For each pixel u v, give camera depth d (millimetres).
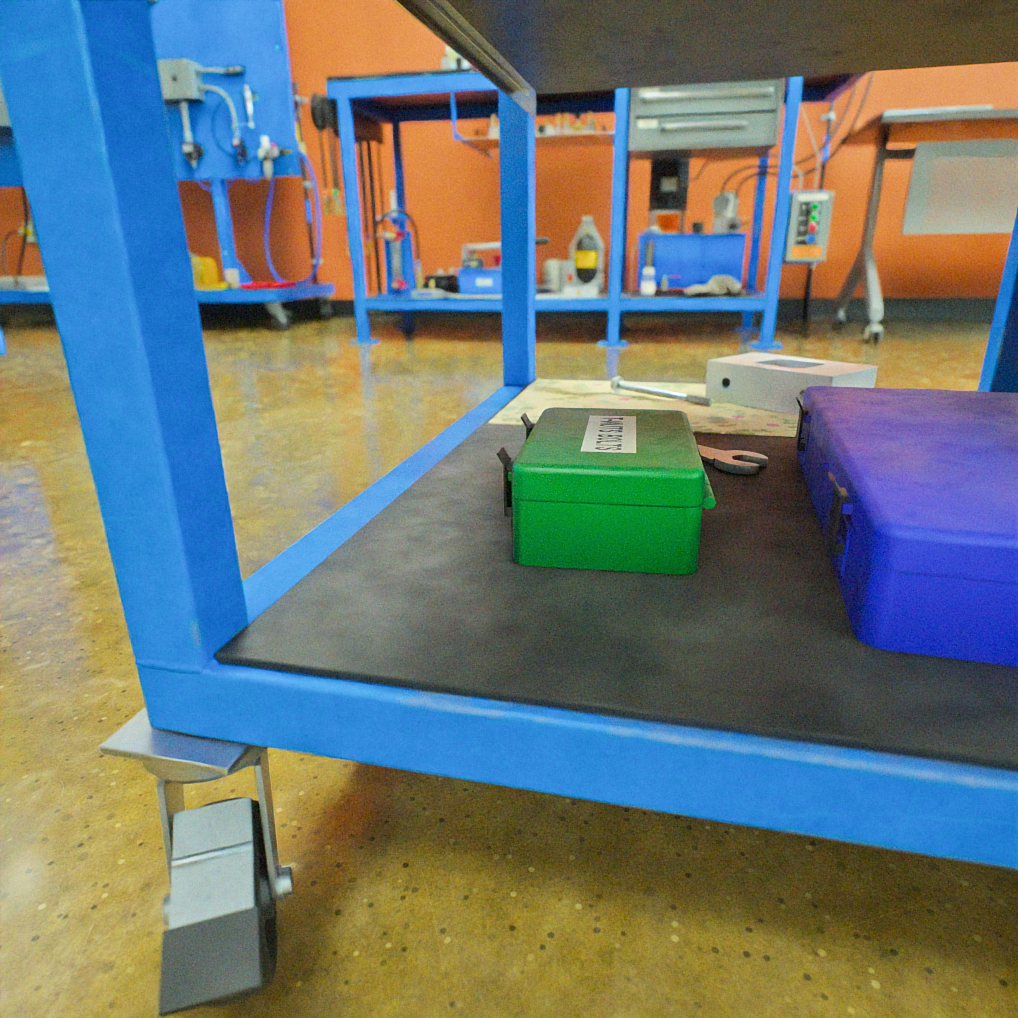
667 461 381
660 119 2362
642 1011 334
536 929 375
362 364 2272
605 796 282
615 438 428
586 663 304
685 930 373
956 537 287
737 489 519
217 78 3153
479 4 506
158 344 270
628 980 348
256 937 290
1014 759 244
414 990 345
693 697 280
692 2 509
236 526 936
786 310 3439
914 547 292
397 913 385
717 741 263
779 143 3207
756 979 347
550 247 3553
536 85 759
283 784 480
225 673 311
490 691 287
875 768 250
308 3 3382
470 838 433
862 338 2712
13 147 3449
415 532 449
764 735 263
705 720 267
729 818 272
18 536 914
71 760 506
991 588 289
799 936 369
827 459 442
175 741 325
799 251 2396
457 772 296
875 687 285
